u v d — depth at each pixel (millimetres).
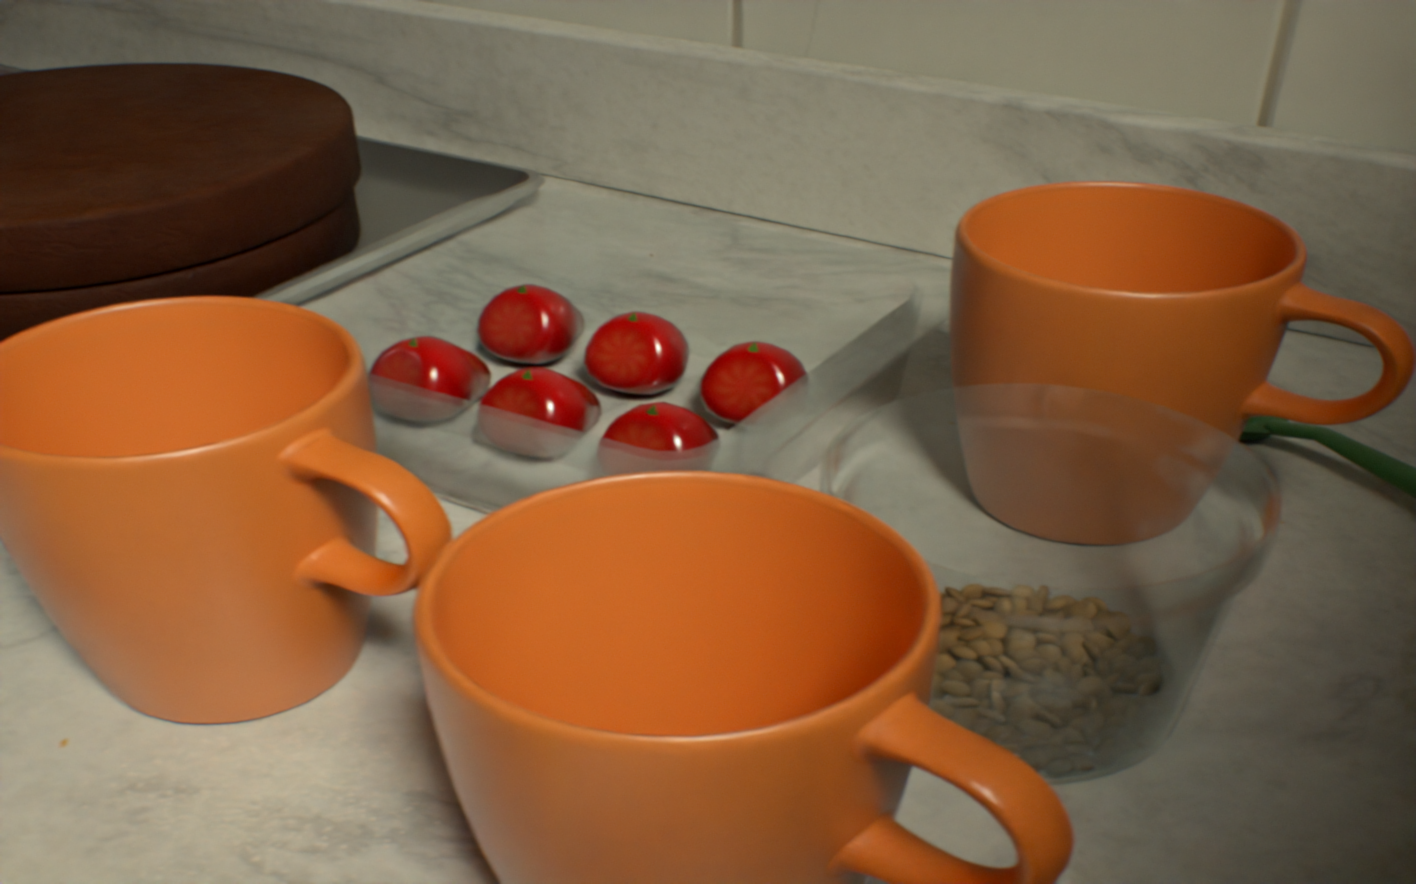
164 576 313
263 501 310
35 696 369
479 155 699
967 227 395
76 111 590
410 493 302
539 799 236
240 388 373
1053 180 552
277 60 736
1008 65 558
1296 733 350
